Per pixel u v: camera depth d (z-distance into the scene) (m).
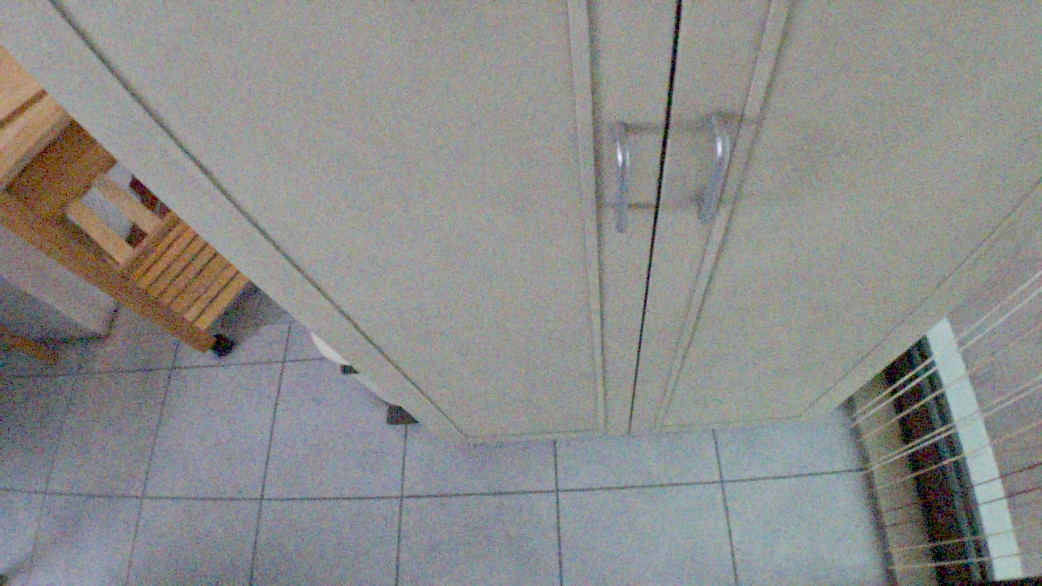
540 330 0.753
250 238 0.538
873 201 0.505
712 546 1.244
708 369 0.911
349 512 1.396
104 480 1.526
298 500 1.428
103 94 0.366
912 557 1.136
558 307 0.691
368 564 1.330
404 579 1.303
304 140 0.421
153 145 0.416
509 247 0.564
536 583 1.261
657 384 0.975
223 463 1.503
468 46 0.350
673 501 1.302
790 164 0.458
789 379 0.973
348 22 0.331
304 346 1.640
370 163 0.447
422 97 0.387
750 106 0.397
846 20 0.332
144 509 1.469
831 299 0.689
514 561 1.290
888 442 1.258
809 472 1.284
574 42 0.347
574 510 1.325
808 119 0.411
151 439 1.568
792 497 1.265
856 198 0.501
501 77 0.373
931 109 0.398
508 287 0.641
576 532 1.301
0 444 1.635
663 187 0.484
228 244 0.546
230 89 0.372
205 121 0.397
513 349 0.813
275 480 1.461
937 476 1.126
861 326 0.770
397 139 0.423
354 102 0.389
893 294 0.681
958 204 0.508
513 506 1.348
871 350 0.858
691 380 0.960
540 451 1.401
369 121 0.406
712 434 1.360
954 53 0.349
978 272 0.633
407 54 0.354
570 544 1.291
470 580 1.283
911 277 0.641
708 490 1.301
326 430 1.508
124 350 1.731
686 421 1.213
